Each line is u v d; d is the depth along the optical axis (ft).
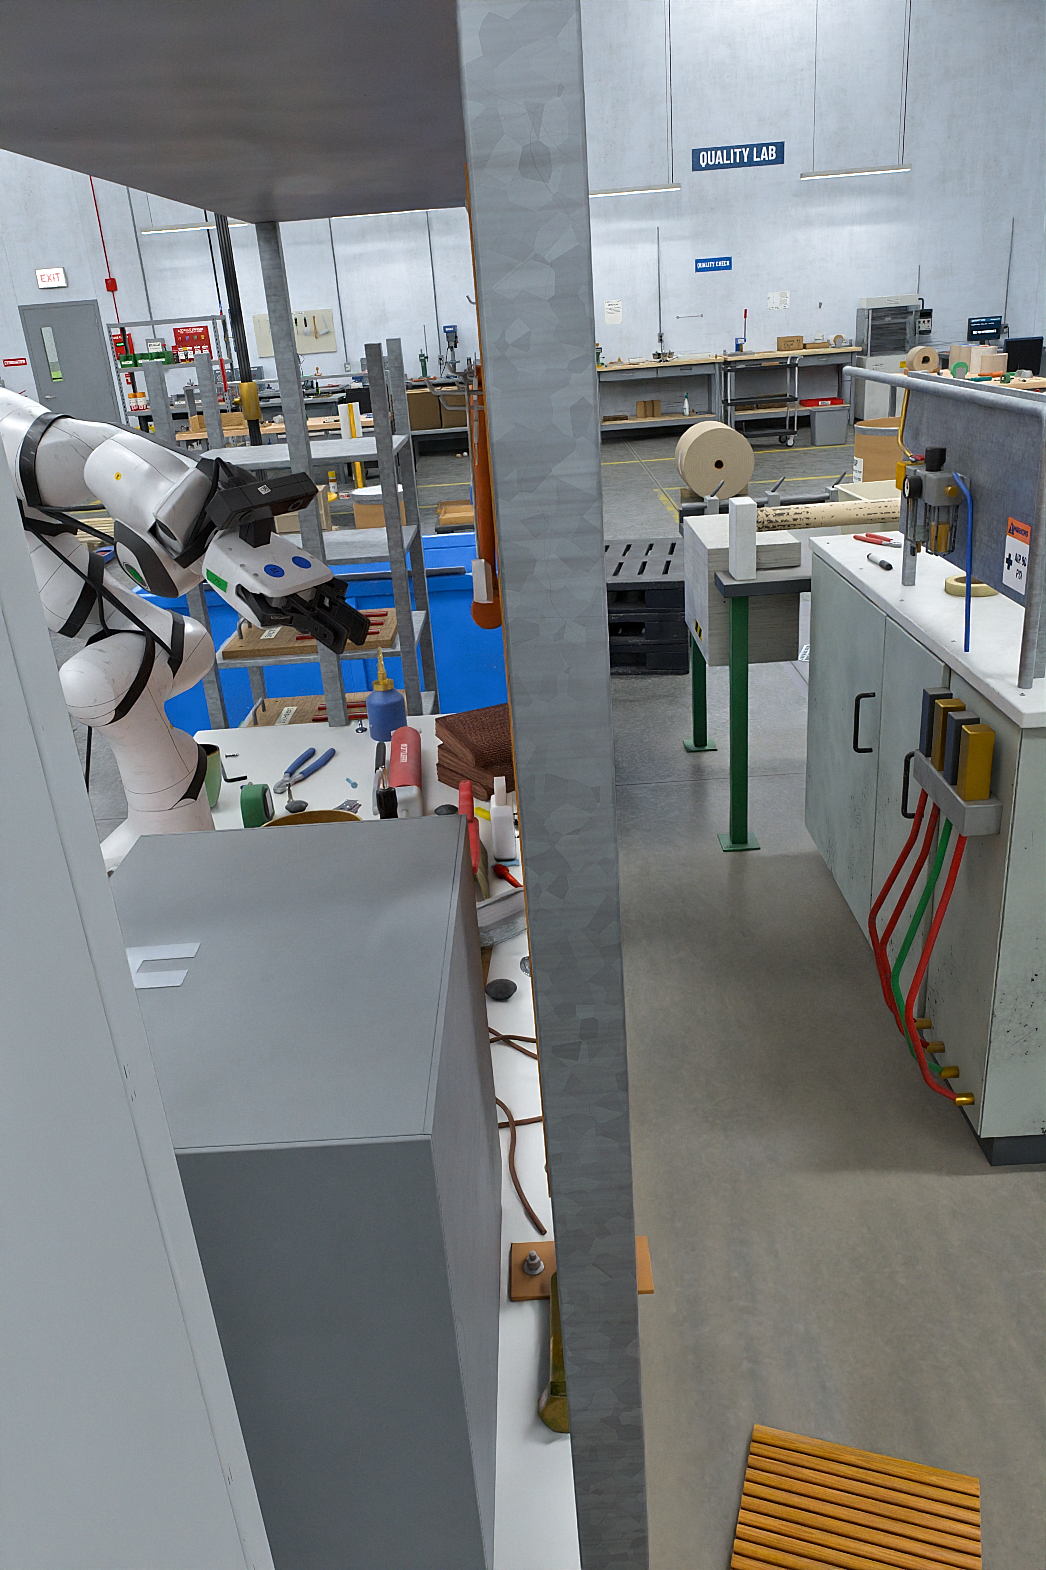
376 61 2.618
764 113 43.721
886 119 43.788
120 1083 0.952
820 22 42.565
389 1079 1.937
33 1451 0.765
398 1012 2.121
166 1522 0.989
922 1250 6.903
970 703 6.925
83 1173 0.870
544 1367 2.913
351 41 2.410
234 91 2.824
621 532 28.662
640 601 18.519
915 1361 6.202
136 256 45.723
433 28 2.355
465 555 14.653
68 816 0.886
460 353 47.110
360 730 7.476
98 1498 0.859
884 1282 6.704
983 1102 7.194
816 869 11.475
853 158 44.305
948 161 44.336
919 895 8.007
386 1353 1.970
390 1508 2.125
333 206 5.880
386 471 7.233
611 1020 1.495
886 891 7.784
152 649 4.989
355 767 6.903
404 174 4.774
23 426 4.335
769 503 13.383
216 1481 1.124
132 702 4.888
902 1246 6.943
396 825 2.899
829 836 10.552
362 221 45.209
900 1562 5.187
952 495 7.057
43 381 47.550
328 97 2.996
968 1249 6.884
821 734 10.599
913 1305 6.540
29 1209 0.782
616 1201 1.614
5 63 2.362
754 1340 6.401
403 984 2.208
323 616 3.684
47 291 46.235
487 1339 2.528
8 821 0.789
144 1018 2.165
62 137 3.271
